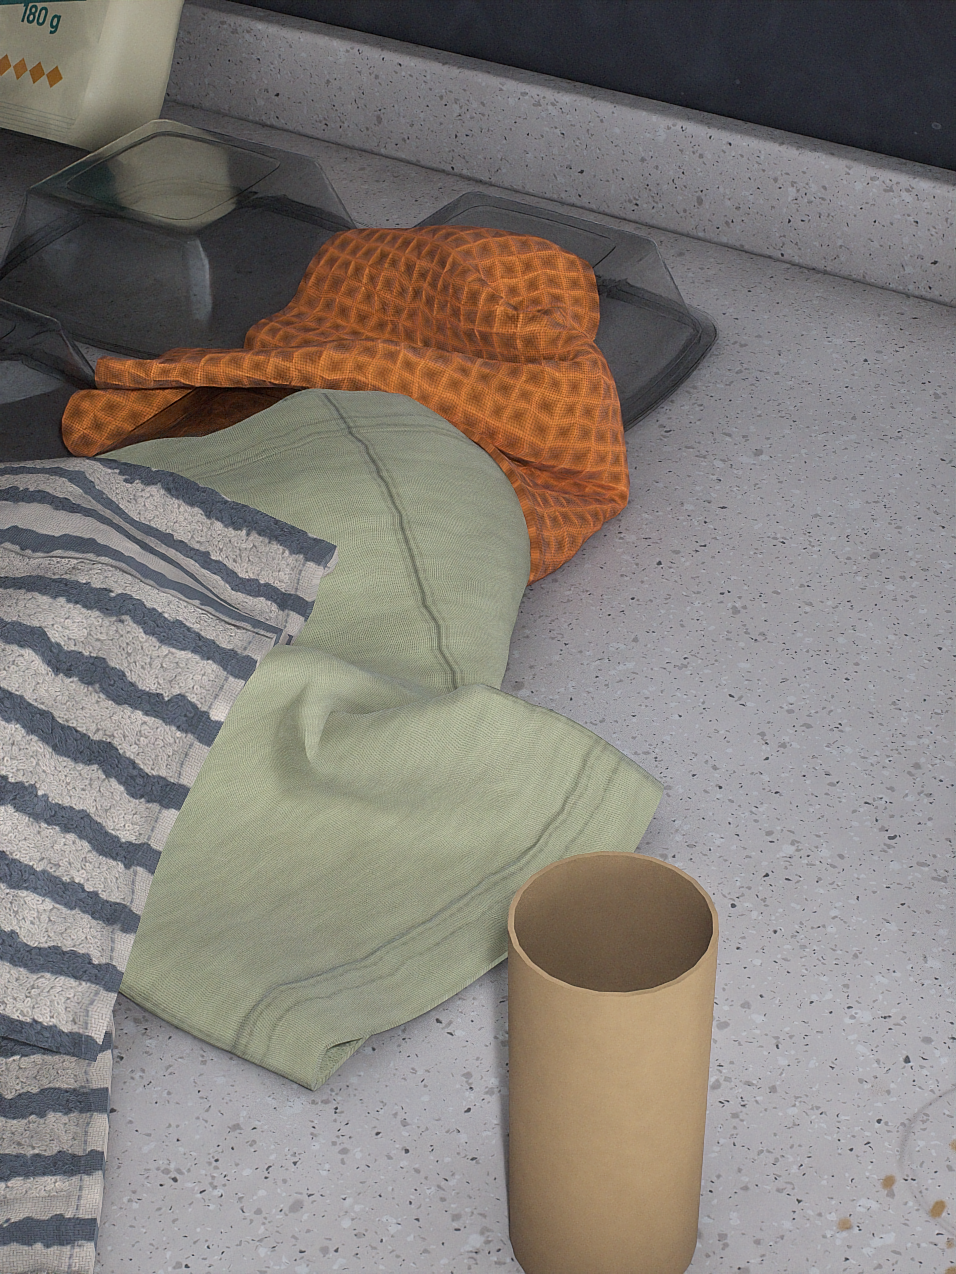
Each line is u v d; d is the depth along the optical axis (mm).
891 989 581
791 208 899
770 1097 552
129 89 959
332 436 695
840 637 706
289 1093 555
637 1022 449
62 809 582
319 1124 547
